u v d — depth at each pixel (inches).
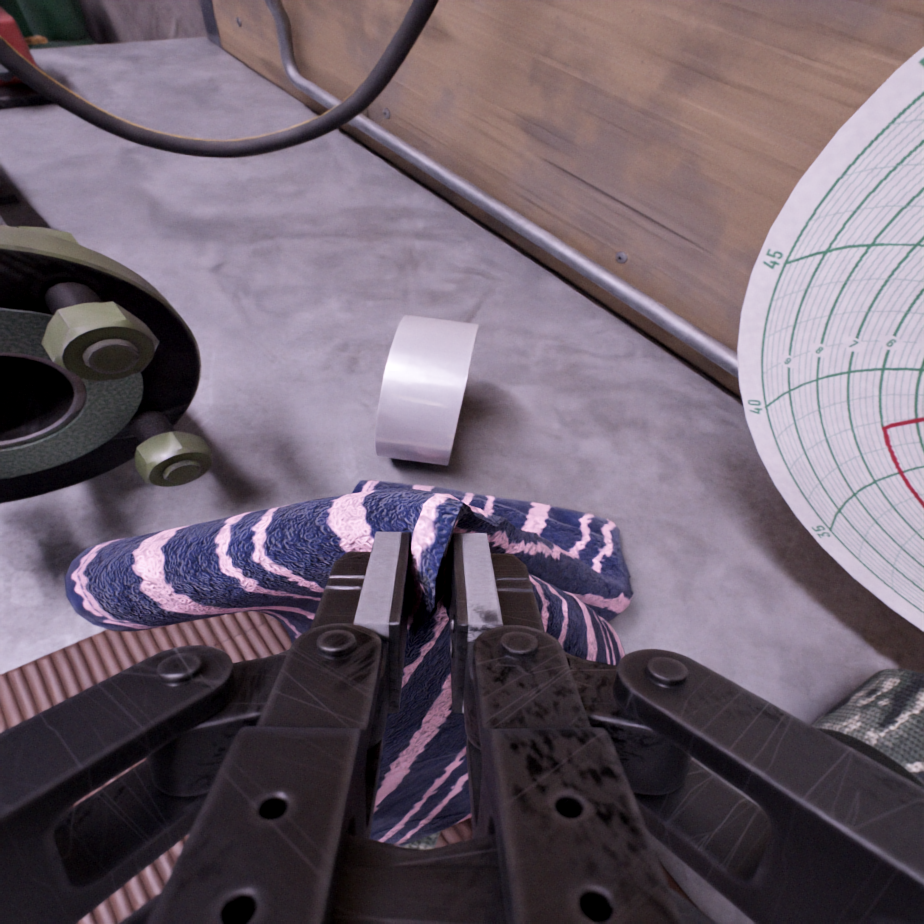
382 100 21.36
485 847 2.19
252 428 13.84
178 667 2.95
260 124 24.12
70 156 21.04
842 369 7.97
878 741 8.81
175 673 2.90
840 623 12.03
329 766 2.25
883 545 8.91
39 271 7.55
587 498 13.47
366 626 3.54
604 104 14.56
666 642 11.42
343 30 20.95
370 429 14.17
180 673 2.90
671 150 13.85
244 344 15.63
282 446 13.59
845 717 9.44
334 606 3.94
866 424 8.11
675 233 14.97
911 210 6.43
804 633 11.81
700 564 12.63
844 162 6.67
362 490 12.32
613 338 17.27
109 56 27.13
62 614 10.65
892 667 11.52
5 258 7.20
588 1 13.49
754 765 2.53
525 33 15.23
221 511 12.34
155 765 2.96
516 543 6.72
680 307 16.08
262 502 12.58
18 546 11.40
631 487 13.79
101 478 12.57
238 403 14.30
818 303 7.75
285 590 6.08
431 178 21.58
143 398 10.29
